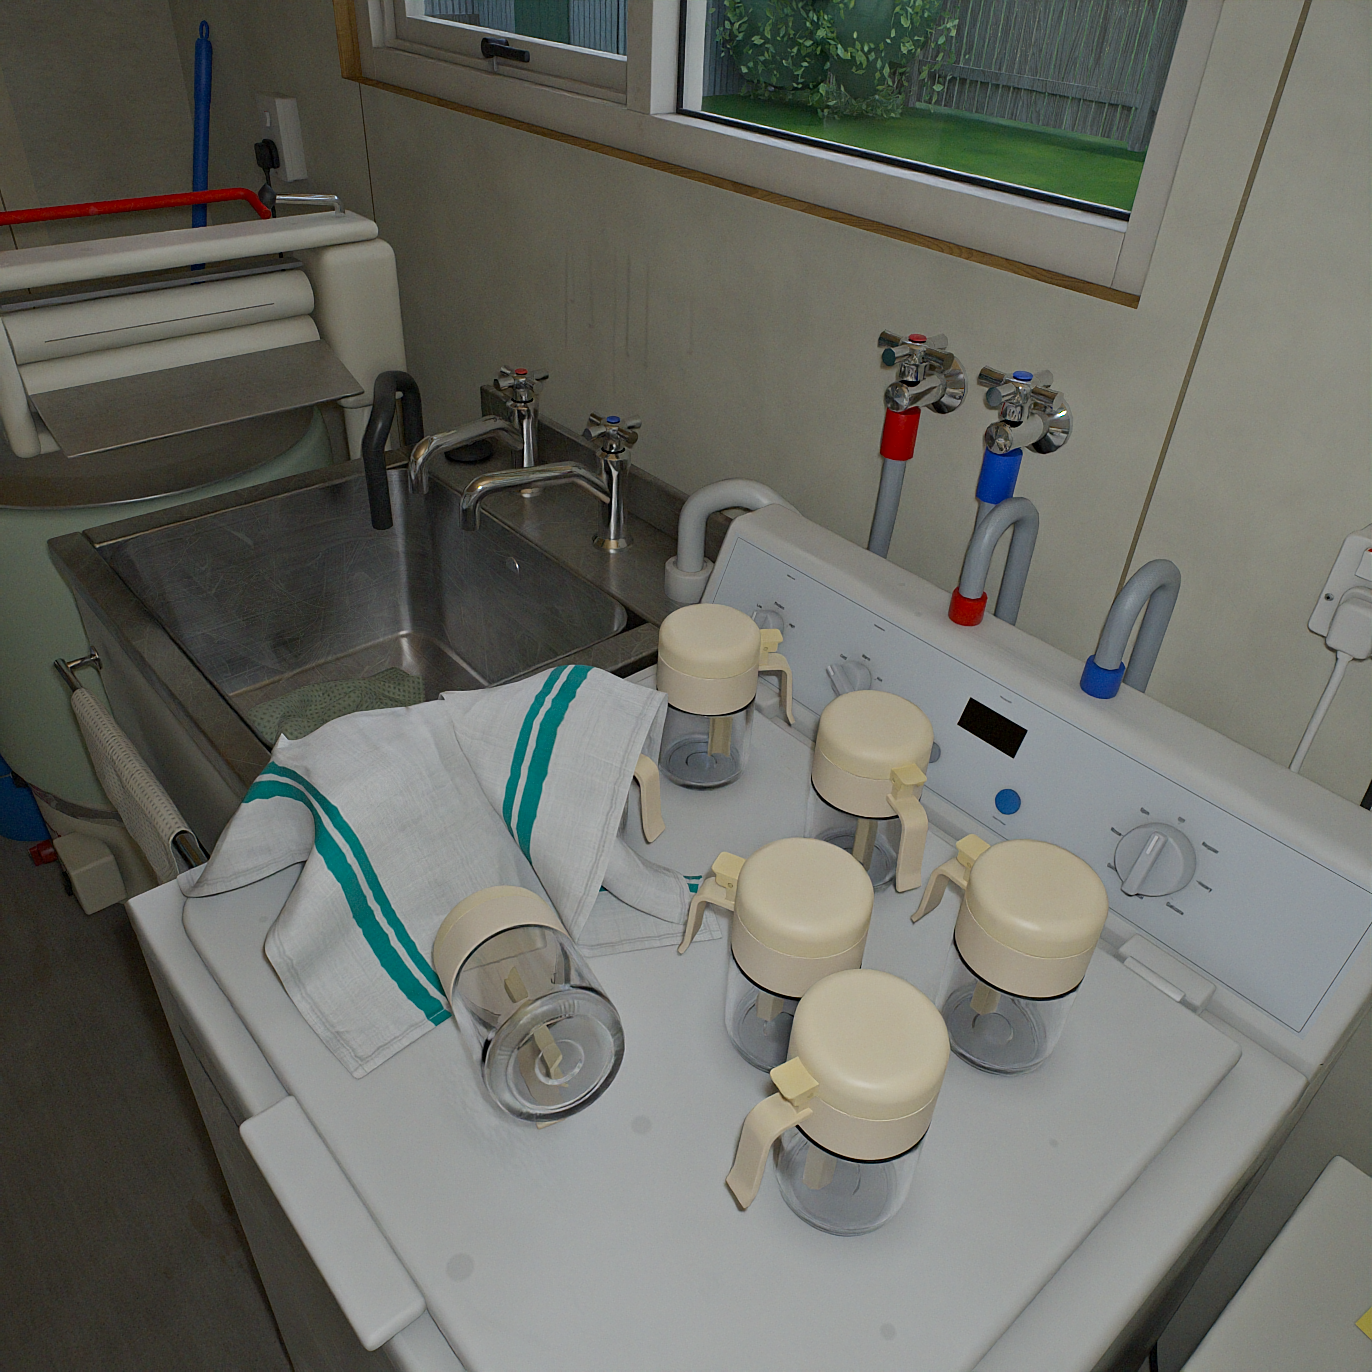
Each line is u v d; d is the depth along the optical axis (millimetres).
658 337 1179
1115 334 794
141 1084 1649
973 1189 587
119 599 1083
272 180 1762
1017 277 836
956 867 647
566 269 1259
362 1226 558
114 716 1318
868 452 1012
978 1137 612
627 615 1128
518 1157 589
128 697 1193
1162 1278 609
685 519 1090
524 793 690
